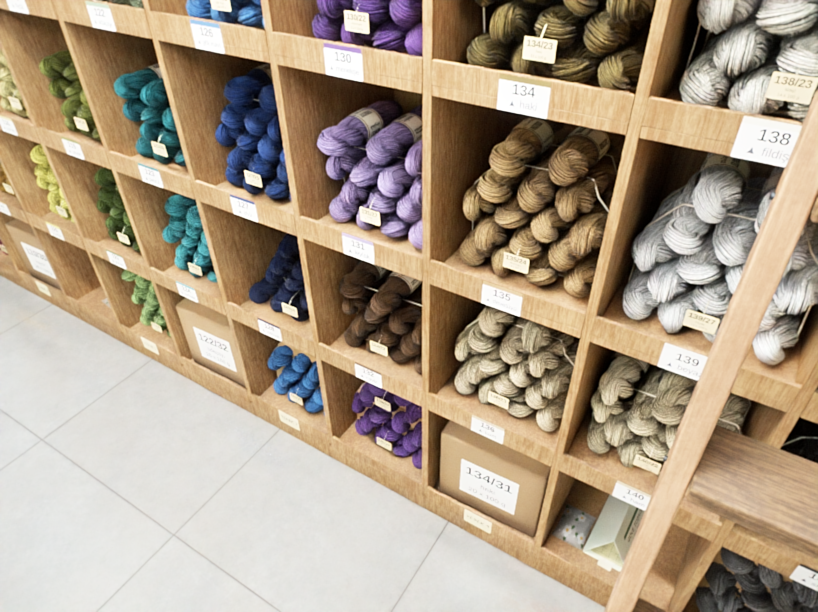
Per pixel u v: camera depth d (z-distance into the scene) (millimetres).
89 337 2202
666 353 901
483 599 1434
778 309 867
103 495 1676
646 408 1102
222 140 1291
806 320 977
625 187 796
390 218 1168
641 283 984
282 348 1682
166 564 1515
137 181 1549
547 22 792
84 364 2091
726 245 826
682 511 1064
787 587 1135
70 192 1721
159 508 1641
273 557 1525
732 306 436
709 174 856
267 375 1801
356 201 1188
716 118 691
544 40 790
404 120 1133
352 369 1393
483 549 1533
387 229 1153
